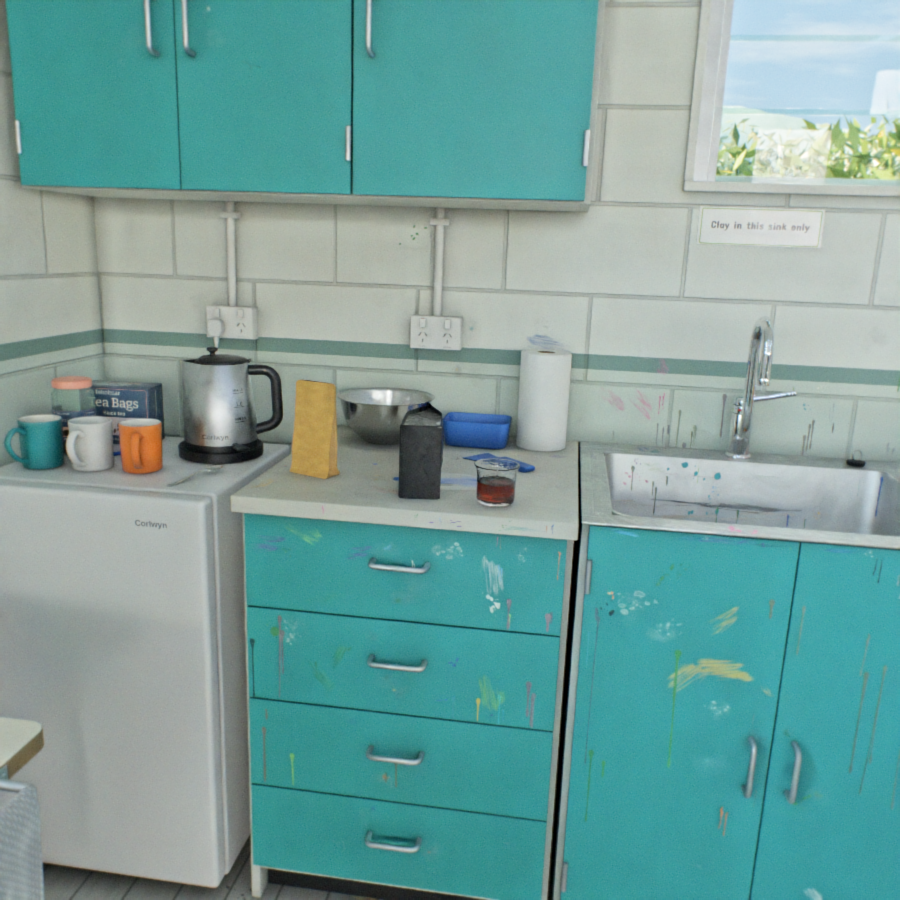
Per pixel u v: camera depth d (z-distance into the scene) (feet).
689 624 4.522
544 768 4.859
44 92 5.226
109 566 4.936
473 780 4.948
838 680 4.471
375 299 6.352
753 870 4.828
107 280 6.635
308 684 4.963
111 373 6.816
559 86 4.777
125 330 6.711
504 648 4.720
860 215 5.721
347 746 5.022
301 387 5.123
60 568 4.989
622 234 5.979
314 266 6.363
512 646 4.710
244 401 5.634
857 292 5.837
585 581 4.540
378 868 5.193
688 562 4.443
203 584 4.875
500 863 5.053
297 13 4.896
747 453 5.980
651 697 4.653
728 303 5.981
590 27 4.682
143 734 5.177
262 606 4.888
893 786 4.564
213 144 5.145
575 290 6.118
